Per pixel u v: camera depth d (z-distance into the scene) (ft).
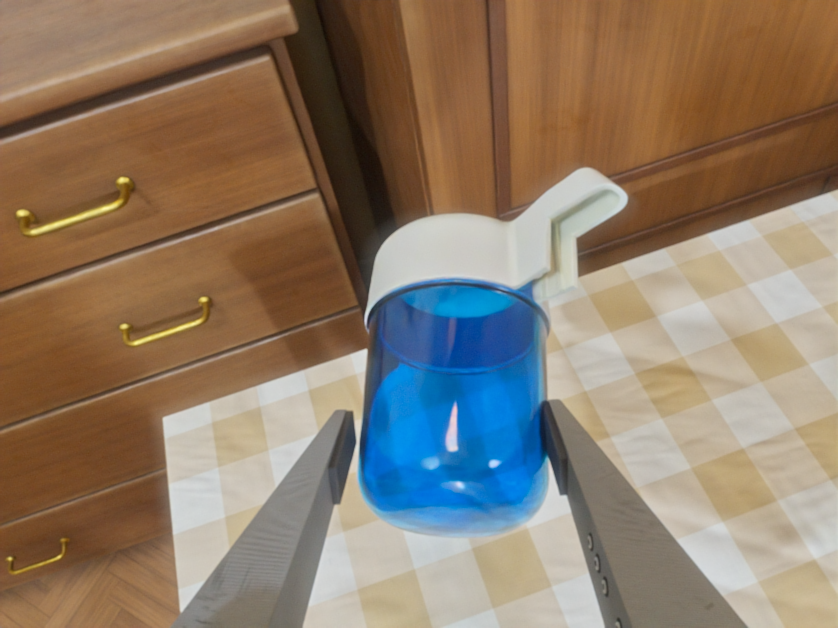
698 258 1.644
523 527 1.323
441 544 1.325
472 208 1.802
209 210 2.142
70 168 1.868
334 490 0.524
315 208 2.280
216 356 2.759
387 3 1.388
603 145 1.768
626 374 1.487
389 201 2.928
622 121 1.720
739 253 1.636
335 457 0.532
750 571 1.218
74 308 2.286
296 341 2.832
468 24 1.361
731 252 1.641
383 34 1.573
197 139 1.926
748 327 1.514
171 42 1.660
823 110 1.921
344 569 1.322
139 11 1.772
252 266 2.402
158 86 1.782
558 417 0.567
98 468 3.120
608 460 0.489
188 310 2.475
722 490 1.311
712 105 1.777
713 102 1.769
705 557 1.244
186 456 1.516
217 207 2.143
